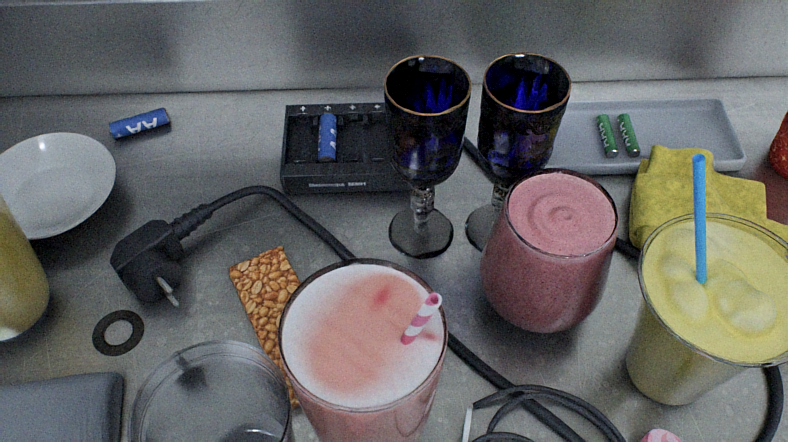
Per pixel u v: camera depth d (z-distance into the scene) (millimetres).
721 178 564
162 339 487
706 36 598
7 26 570
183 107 623
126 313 498
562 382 465
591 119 605
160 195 563
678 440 427
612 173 568
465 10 569
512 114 403
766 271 386
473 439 443
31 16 563
